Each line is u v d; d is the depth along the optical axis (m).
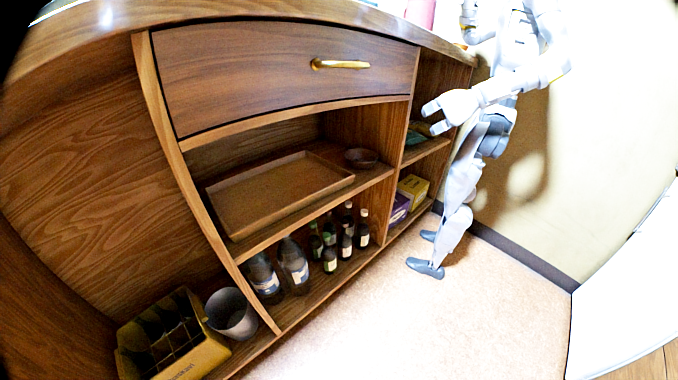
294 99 0.285
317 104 0.324
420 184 1.149
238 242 0.394
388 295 0.871
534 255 0.960
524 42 0.342
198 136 0.210
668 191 0.325
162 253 0.538
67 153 0.210
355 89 0.363
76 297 0.296
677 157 0.269
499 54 0.401
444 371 0.635
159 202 0.472
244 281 0.395
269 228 0.430
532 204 0.867
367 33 0.303
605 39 0.313
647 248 0.393
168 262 0.567
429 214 1.311
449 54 0.510
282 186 0.540
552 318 0.766
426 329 0.760
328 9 0.214
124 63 0.184
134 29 0.086
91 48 0.069
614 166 0.511
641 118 0.348
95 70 0.133
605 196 0.584
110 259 0.390
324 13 0.215
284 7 0.176
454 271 0.982
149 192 0.436
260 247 0.402
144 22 0.087
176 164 0.204
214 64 0.176
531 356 0.644
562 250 0.831
